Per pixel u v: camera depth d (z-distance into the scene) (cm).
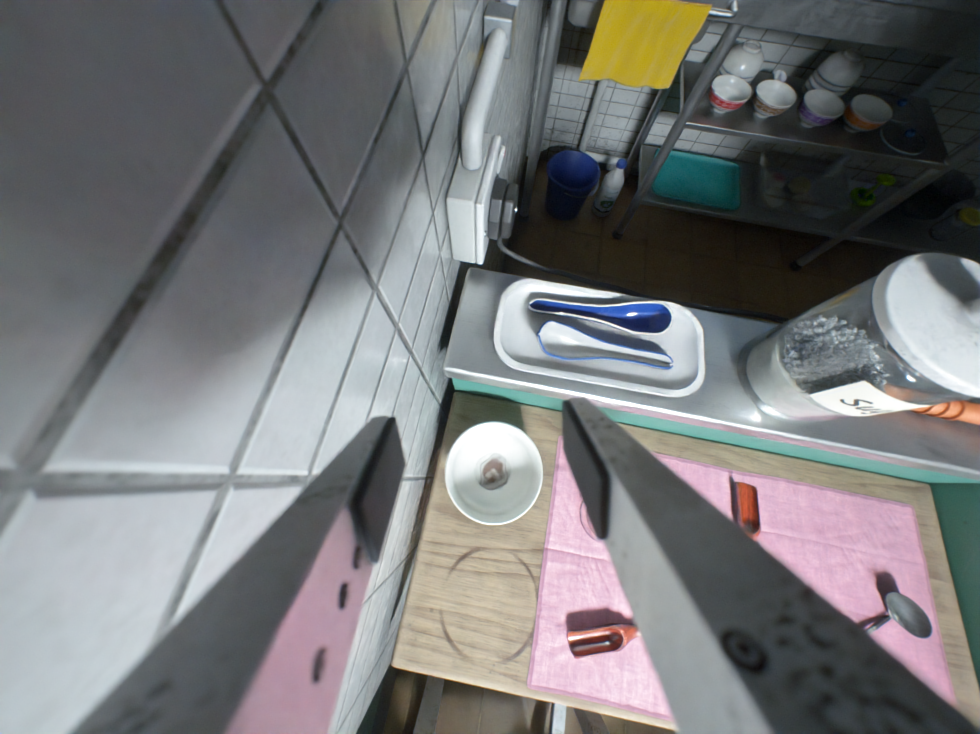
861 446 33.8
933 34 74.7
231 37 7.8
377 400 22.1
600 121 142.8
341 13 11.5
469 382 43.5
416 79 18.6
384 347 21.5
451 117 26.6
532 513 43.4
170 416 8.1
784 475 46.2
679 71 121.9
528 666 38.1
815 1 73.4
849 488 45.9
